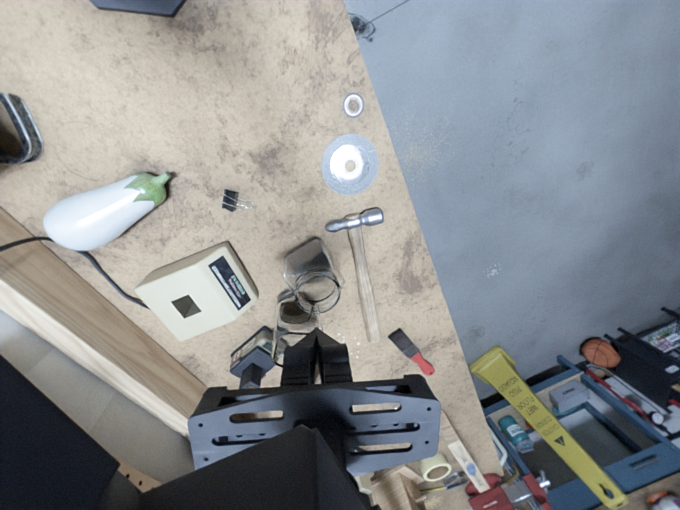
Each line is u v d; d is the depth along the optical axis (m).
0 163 0.338
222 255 0.421
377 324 0.556
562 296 1.953
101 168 0.377
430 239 1.564
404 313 0.584
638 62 1.323
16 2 0.297
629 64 1.320
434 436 0.157
